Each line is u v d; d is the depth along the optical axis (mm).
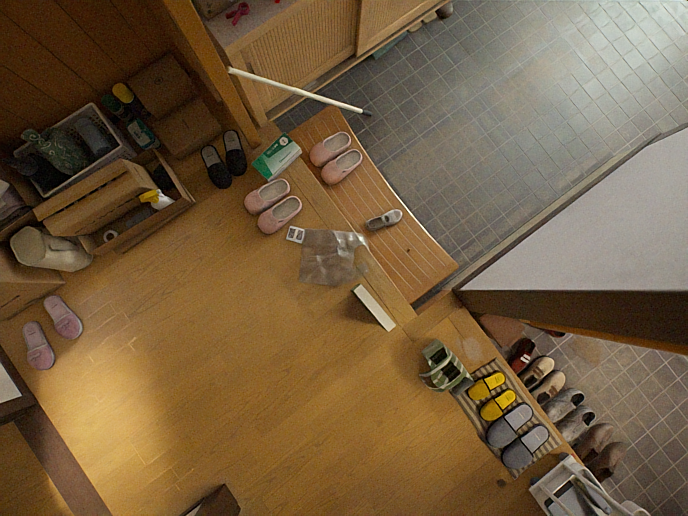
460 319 1792
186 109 1763
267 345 1749
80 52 1424
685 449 2033
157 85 1656
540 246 1475
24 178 1546
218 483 1680
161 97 1650
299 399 1729
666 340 711
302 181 1834
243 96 1655
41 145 1449
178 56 1734
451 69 2210
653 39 2274
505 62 2225
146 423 1696
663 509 1996
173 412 1704
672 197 1017
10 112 1453
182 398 1712
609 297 779
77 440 1678
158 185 1725
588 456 1972
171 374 1721
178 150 1742
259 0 1253
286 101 1848
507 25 2250
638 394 2052
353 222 1961
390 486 1704
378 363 1758
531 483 1699
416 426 1735
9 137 1542
